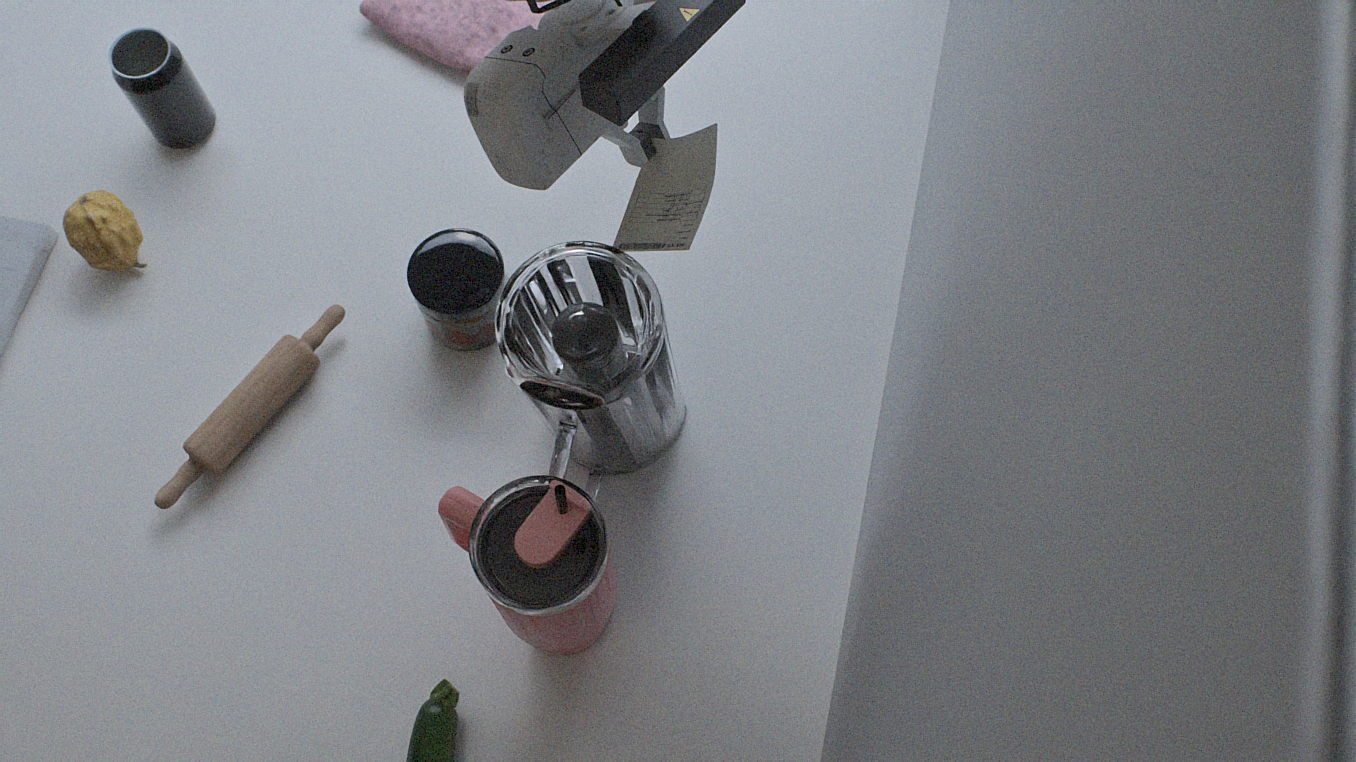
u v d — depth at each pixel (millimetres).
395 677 1024
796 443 1100
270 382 1084
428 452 1100
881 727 694
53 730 1011
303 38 1274
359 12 1286
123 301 1160
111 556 1066
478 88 723
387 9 1254
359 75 1256
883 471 972
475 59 1232
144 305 1158
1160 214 354
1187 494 285
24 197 1204
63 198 1204
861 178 1204
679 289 1159
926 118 1229
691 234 925
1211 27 342
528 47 725
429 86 1250
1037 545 418
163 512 1081
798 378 1123
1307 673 167
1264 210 273
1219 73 326
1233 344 275
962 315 712
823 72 1252
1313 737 162
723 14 728
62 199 1203
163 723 1012
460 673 1025
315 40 1273
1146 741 278
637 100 699
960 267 765
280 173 1212
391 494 1085
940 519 638
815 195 1197
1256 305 267
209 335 1146
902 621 698
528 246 1178
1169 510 295
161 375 1131
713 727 1006
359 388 1124
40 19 1286
